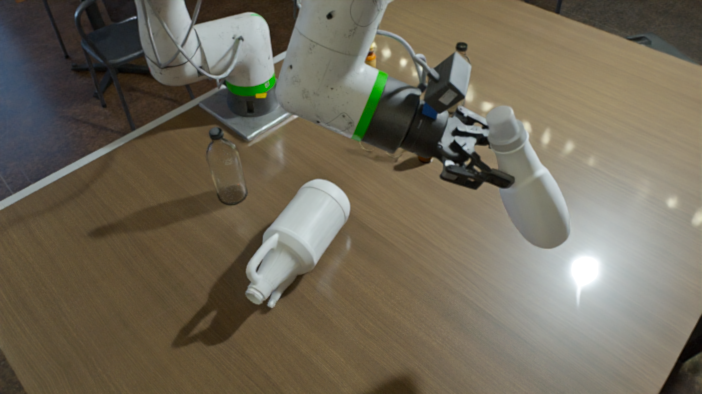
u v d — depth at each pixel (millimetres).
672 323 945
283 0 3821
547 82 1484
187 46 1114
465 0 1844
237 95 1330
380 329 946
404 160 1262
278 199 1177
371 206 1158
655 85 1468
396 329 946
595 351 910
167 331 949
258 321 961
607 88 1460
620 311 964
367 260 1055
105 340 937
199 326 955
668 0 3752
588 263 1042
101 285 1020
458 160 700
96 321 965
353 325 952
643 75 1503
